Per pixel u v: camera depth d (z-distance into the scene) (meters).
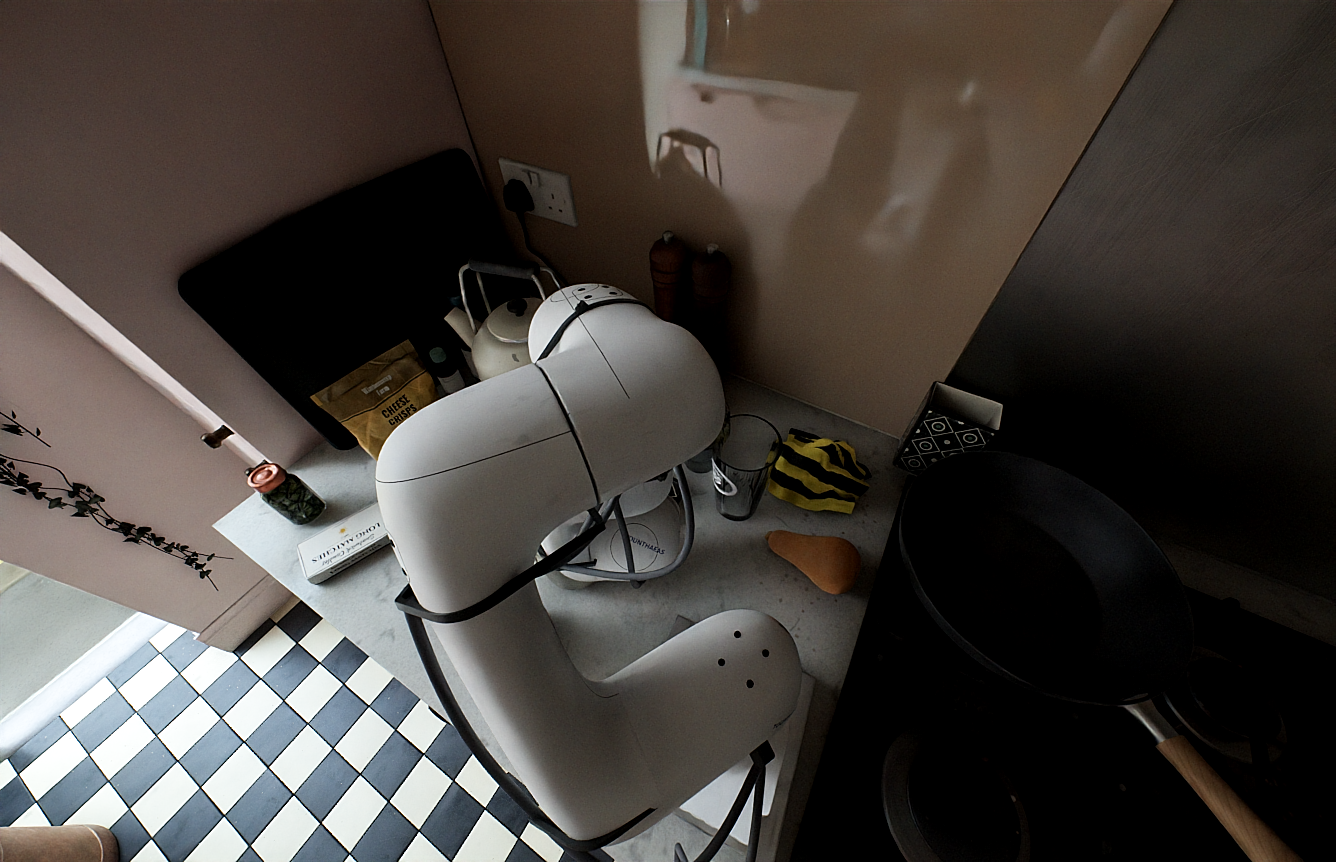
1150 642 0.488
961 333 0.600
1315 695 0.525
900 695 0.527
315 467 0.739
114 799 1.176
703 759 0.266
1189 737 0.500
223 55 0.513
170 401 1.062
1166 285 0.467
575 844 0.247
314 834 1.132
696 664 0.288
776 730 0.297
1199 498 0.592
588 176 0.729
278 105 0.568
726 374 0.867
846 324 0.676
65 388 0.916
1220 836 0.448
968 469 0.619
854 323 0.668
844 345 0.701
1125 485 0.630
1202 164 0.400
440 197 0.780
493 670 0.208
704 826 0.450
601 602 0.603
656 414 0.221
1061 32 0.388
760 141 0.566
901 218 0.545
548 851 1.110
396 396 0.654
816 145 0.538
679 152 0.627
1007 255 0.516
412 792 1.181
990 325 0.578
